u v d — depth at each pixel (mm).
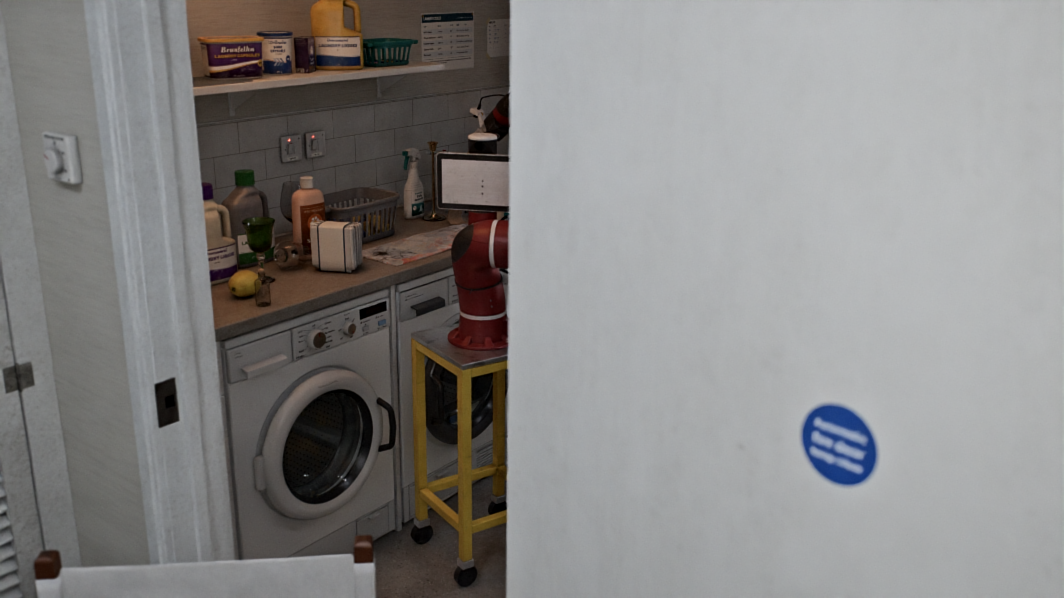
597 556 1150
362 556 1675
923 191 776
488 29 4126
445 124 4026
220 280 2947
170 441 1889
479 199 2893
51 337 2046
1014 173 723
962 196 755
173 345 1852
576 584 1188
